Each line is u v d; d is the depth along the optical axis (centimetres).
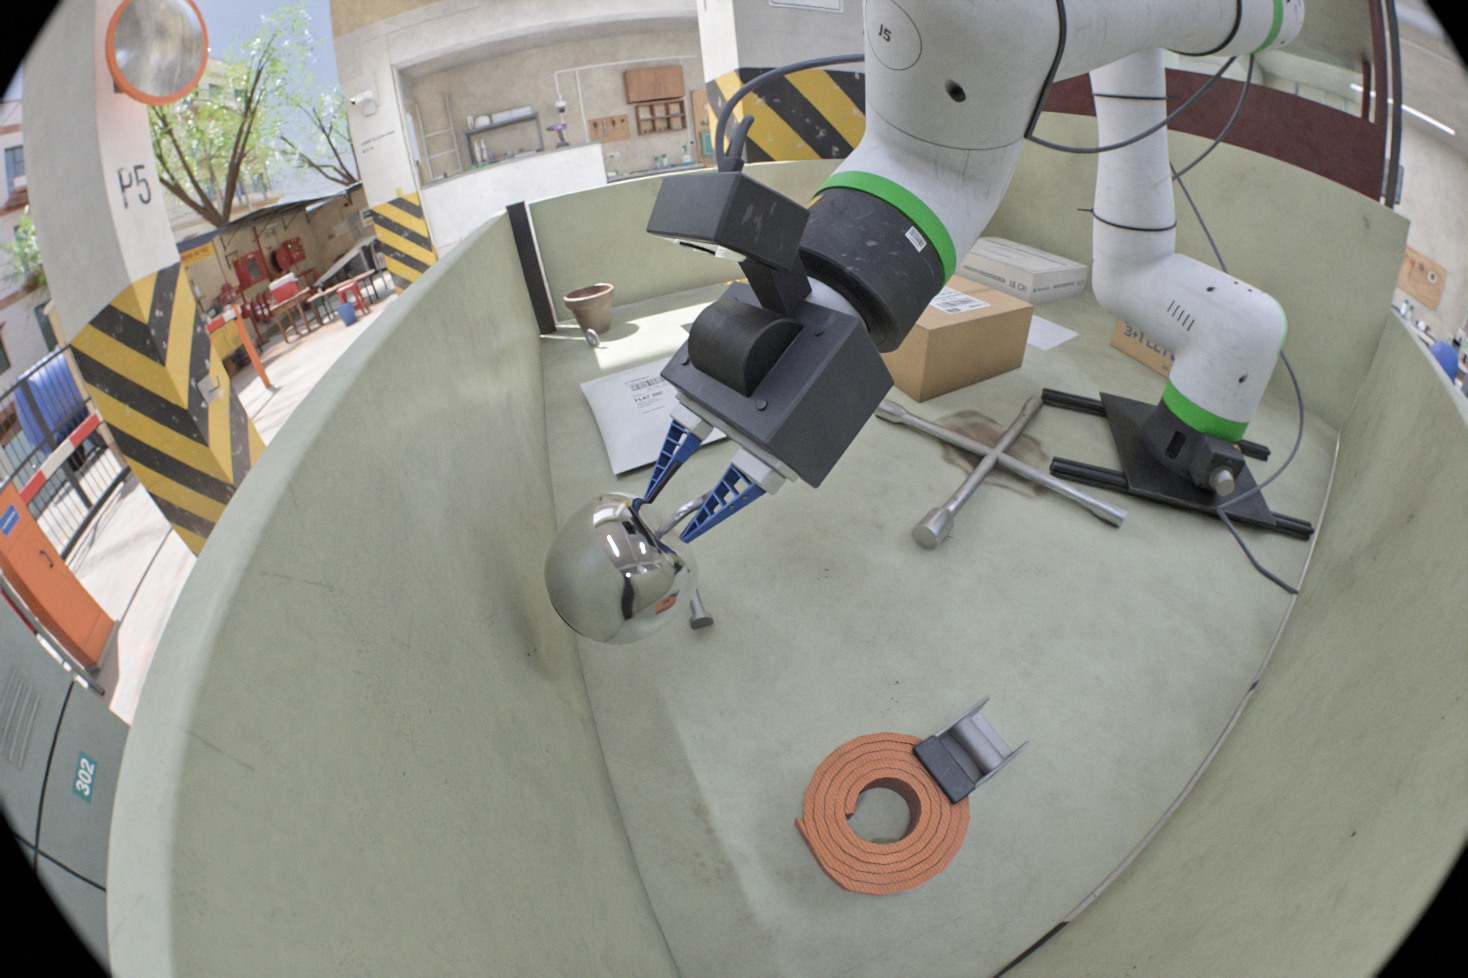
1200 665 27.9
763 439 21.8
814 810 24.0
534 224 94.4
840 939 18.9
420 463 18.1
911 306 24.5
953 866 21.7
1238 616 30.0
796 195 114.9
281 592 7.1
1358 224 30.4
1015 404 64.7
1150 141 34.1
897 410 61.3
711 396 25.1
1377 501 16.2
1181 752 22.6
